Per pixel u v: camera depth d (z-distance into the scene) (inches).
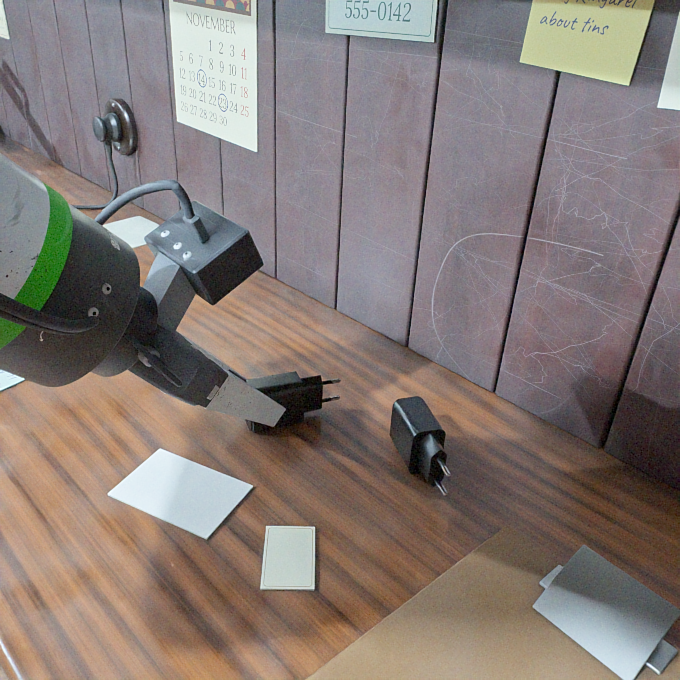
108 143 37.28
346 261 27.32
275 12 25.75
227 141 30.73
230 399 18.21
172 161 35.01
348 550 17.19
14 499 18.26
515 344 22.32
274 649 14.64
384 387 23.90
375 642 14.72
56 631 14.79
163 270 16.50
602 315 19.61
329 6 23.38
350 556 17.02
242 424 21.64
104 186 42.29
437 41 20.68
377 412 22.55
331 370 24.74
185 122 32.72
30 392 22.69
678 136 16.48
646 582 16.71
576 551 17.50
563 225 19.58
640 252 18.14
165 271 16.44
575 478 20.04
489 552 17.14
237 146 30.29
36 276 12.30
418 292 24.87
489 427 22.08
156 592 15.81
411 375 24.68
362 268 26.74
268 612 15.46
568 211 19.31
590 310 19.84
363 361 25.40
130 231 36.05
